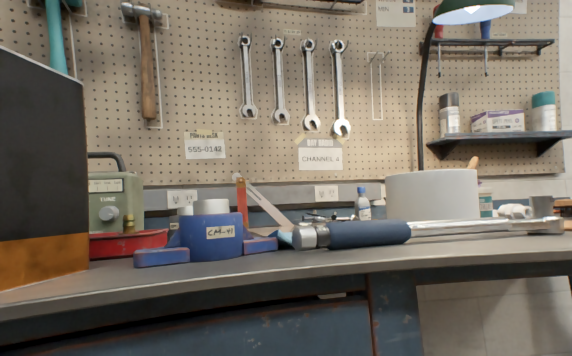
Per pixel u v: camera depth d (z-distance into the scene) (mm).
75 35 953
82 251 343
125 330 301
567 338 1315
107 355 286
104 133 952
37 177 306
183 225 360
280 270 286
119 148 958
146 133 977
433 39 1185
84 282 288
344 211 1112
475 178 607
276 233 413
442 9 789
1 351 598
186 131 1005
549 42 1359
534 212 511
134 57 984
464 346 1216
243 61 1063
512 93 1311
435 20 854
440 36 1197
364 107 1161
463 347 1215
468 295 1235
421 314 1185
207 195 979
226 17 1059
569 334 1319
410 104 1207
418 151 1113
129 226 482
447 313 1210
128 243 431
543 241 418
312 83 1118
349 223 394
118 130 960
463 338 1217
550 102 1250
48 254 311
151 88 956
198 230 350
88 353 284
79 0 936
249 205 1008
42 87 318
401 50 1209
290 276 287
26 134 301
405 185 612
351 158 1137
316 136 1110
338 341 336
